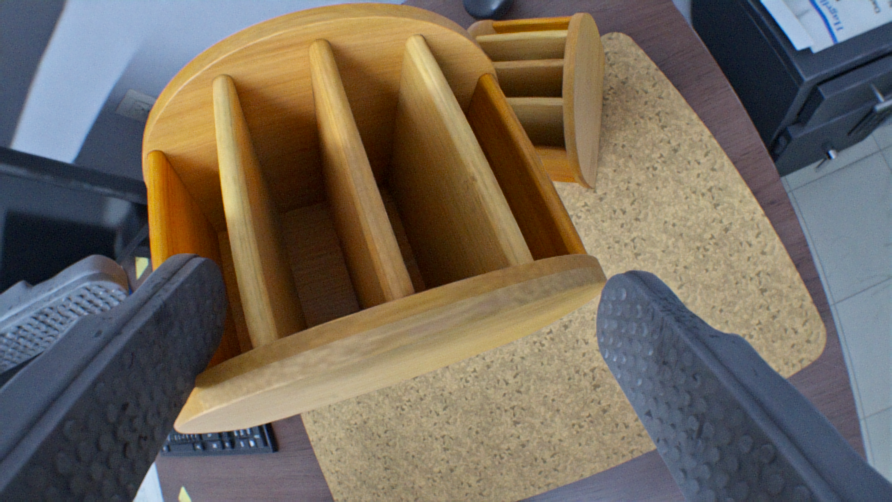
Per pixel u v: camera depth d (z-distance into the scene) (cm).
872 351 66.6
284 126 13.9
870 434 63.6
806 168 80.0
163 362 6.7
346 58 12.2
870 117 51.9
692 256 31.8
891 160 67.4
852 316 70.6
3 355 9.9
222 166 9.6
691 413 6.4
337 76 10.7
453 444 40.4
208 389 7.8
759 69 54.6
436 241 15.4
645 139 34.8
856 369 68.3
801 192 80.5
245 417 11.3
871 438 63.2
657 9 35.2
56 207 40.6
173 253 11.4
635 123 35.4
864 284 69.7
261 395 7.7
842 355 24.2
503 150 15.4
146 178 12.9
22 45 38.2
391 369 11.1
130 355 5.5
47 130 54.3
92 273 10.7
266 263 10.1
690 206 32.3
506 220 10.3
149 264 81.6
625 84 36.1
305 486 50.4
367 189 9.5
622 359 9.1
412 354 9.5
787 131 56.7
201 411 7.8
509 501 36.6
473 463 39.1
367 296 12.8
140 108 60.2
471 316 8.1
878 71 37.9
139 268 84.8
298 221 19.3
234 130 10.1
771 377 5.6
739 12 51.0
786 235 28.0
